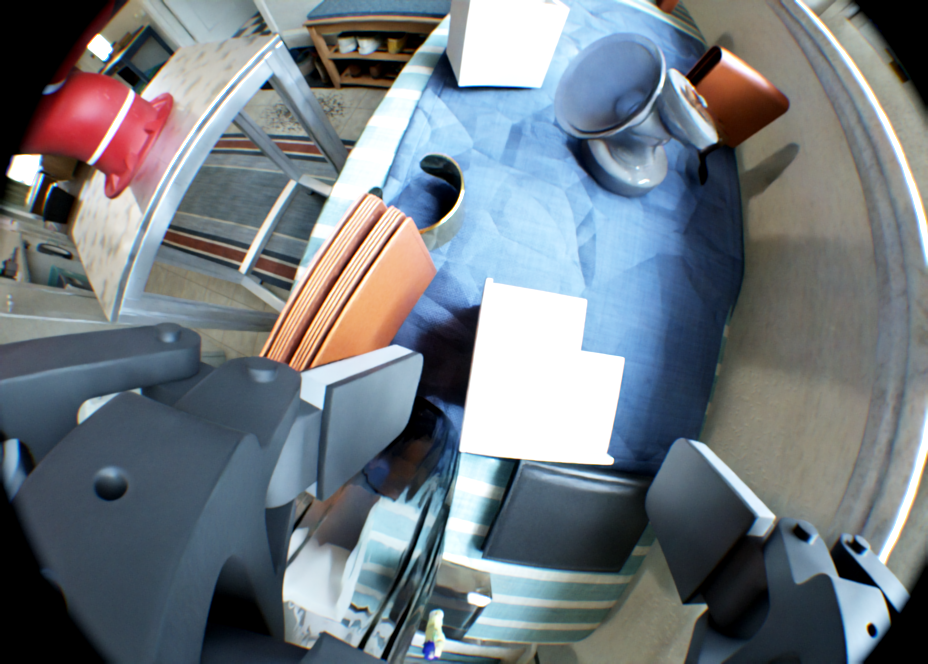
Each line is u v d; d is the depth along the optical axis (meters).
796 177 0.180
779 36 0.127
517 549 0.196
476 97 0.217
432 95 0.215
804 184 0.169
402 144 0.212
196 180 1.059
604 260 0.218
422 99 0.214
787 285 0.197
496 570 0.212
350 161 0.215
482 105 0.217
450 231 0.195
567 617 0.214
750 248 0.258
